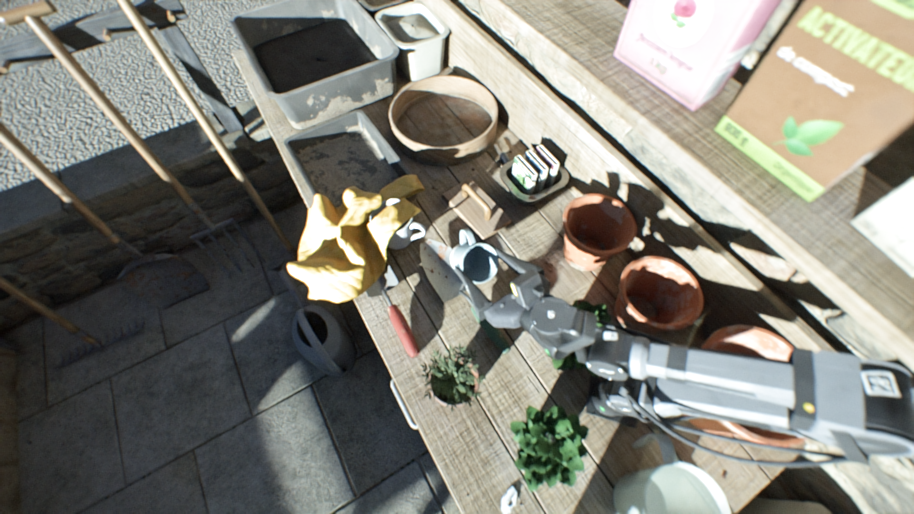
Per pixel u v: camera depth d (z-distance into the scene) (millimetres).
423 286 849
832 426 378
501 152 1029
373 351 1672
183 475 1436
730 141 434
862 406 370
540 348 778
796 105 360
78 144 2331
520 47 953
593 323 510
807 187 386
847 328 568
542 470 530
